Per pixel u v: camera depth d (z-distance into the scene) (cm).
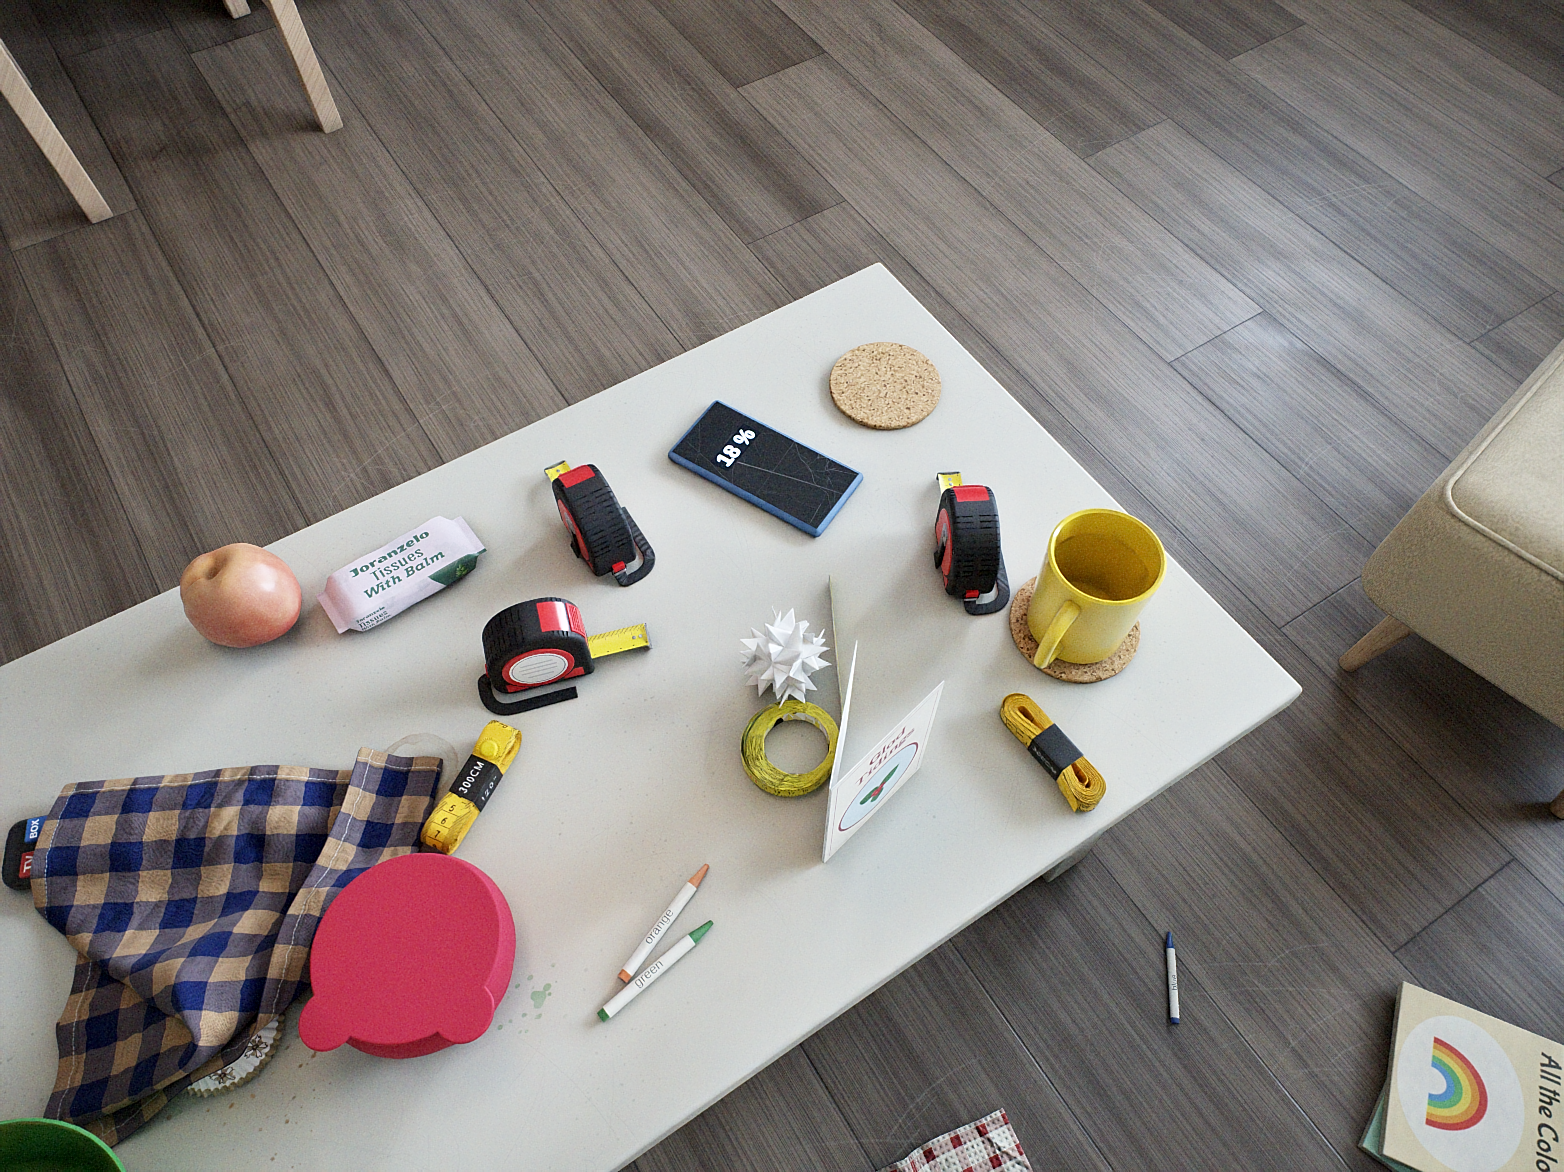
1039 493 91.5
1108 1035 112.0
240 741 80.0
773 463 91.9
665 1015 70.3
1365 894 119.5
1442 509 105.1
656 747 79.7
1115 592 84.0
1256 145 183.6
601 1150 66.4
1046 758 77.6
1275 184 178.6
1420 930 117.6
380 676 82.7
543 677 80.7
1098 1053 111.1
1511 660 108.7
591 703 81.6
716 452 92.5
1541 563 100.9
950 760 79.2
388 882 68.7
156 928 72.4
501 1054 69.1
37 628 136.4
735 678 82.6
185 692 82.1
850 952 72.3
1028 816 77.1
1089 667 82.5
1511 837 122.8
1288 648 134.9
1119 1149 106.8
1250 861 121.3
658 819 76.9
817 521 88.8
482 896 68.2
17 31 198.7
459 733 80.3
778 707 79.9
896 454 93.7
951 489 83.7
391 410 154.5
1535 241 171.4
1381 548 114.4
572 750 79.6
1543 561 101.2
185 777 77.2
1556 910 118.7
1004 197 177.4
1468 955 116.3
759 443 93.0
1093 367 158.6
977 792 78.0
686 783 78.3
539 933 72.9
